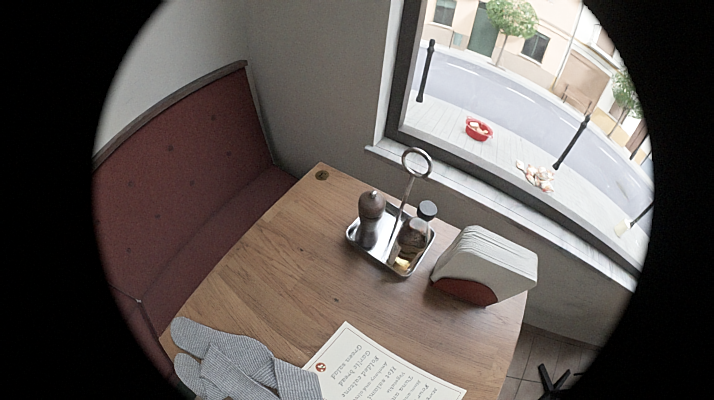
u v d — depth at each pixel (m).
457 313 0.360
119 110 0.272
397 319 0.350
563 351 0.702
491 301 0.332
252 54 0.657
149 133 0.389
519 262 0.265
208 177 0.685
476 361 0.285
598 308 0.488
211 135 0.634
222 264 0.374
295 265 0.404
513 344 0.299
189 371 0.186
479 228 0.306
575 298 0.561
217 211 0.777
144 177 0.413
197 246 0.653
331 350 0.298
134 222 0.395
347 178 0.583
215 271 0.359
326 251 0.435
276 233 0.448
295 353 0.284
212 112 0.598
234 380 0.210
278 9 0.463
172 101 0.421
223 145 0.704
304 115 0.752
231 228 0.739
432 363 0.289
